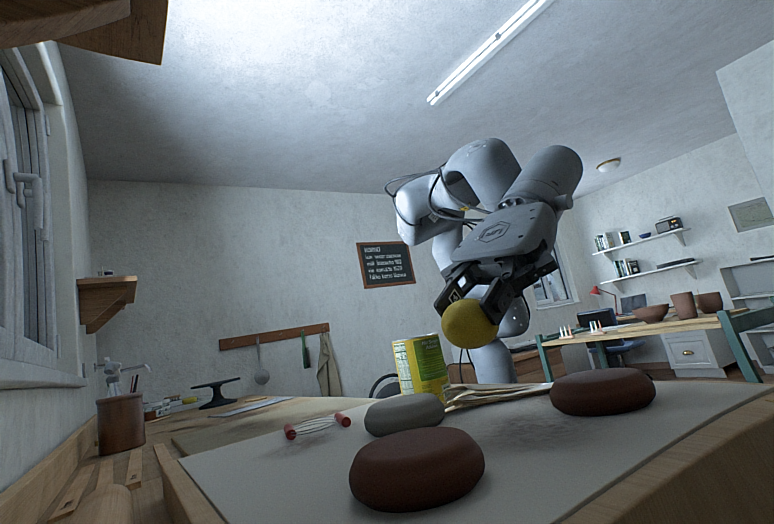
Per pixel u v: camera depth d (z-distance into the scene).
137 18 0.409
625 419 0.363
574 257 5.703
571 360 5.074
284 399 1.551
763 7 2.496
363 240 3.895
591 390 0.391
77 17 0.342
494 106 2.882
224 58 1.961
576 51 2.425
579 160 0.551
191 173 3.015
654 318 1.672
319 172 3.386
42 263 1.362
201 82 2.093
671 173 4.885
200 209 3.166
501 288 0.409
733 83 2.951
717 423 0.323
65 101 1.677
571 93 2.904
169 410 1.884
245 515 0.307
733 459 0.287
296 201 3.622
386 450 0.294
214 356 2.945
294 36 1.909
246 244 3.281
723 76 2.989
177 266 2.973
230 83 2.142
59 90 1.533
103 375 2.576
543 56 2.416
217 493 0.376
